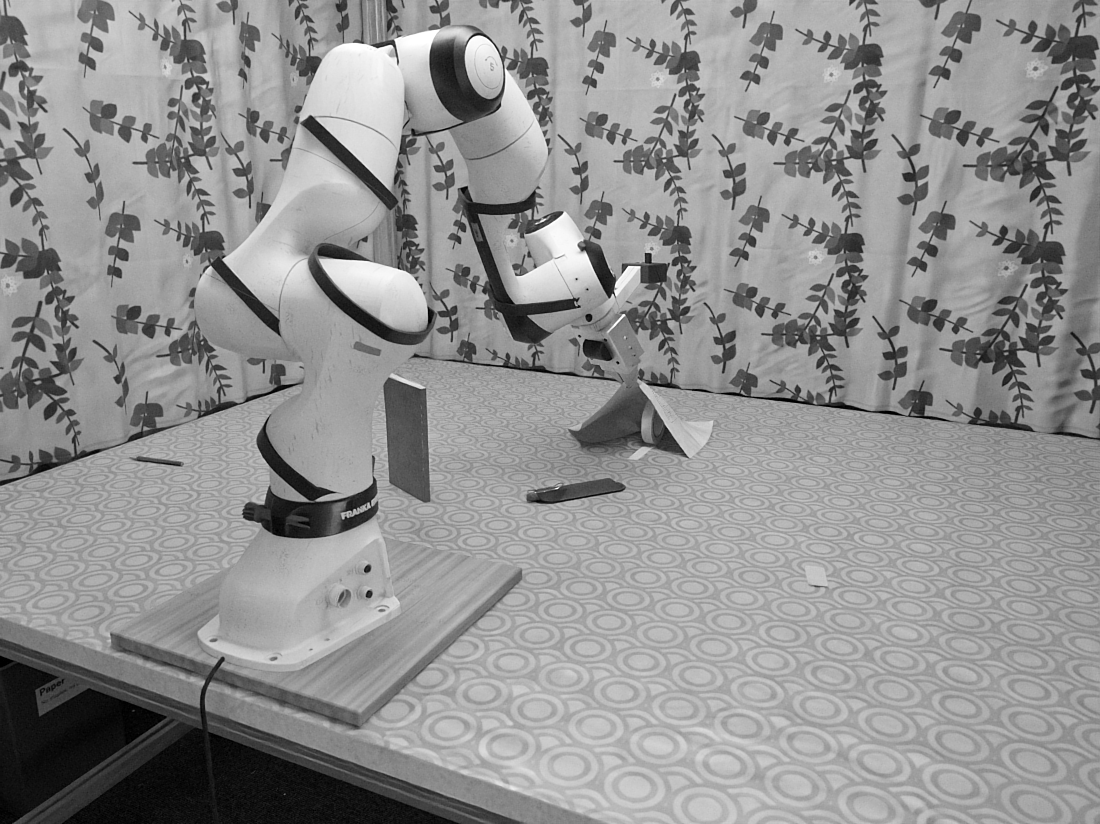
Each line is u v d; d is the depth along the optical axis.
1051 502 1.369
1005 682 0.909
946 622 1.023
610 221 1.989
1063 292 1.632
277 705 0.867
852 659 0.949
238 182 1.810
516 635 0.992
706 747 0.809
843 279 1.798
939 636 0.994
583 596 1.078
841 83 1.713
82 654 0.975
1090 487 1.430
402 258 2.244
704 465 1.520
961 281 1.712
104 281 1.550
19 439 1.445
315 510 0.943
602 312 1.440
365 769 0.841
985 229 1.663
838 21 1.693
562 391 1.970
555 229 1.354
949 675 0.921
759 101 1.790
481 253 1.263
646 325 2.005
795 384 1.906
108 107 1.530
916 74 1.652
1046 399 1.685
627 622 1.020
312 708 0.855
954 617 1.034
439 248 2.178
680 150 1.883
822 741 0.818
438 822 1.801
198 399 1.769
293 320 0.890
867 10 1.662
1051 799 0.747
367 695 0.854
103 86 1.518
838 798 0.747
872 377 1.820
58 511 1.319
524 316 1.314
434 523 1.283
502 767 0.782
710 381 1.971
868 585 1.108
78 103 1.467
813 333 1.854
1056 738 0.824
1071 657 0.954
